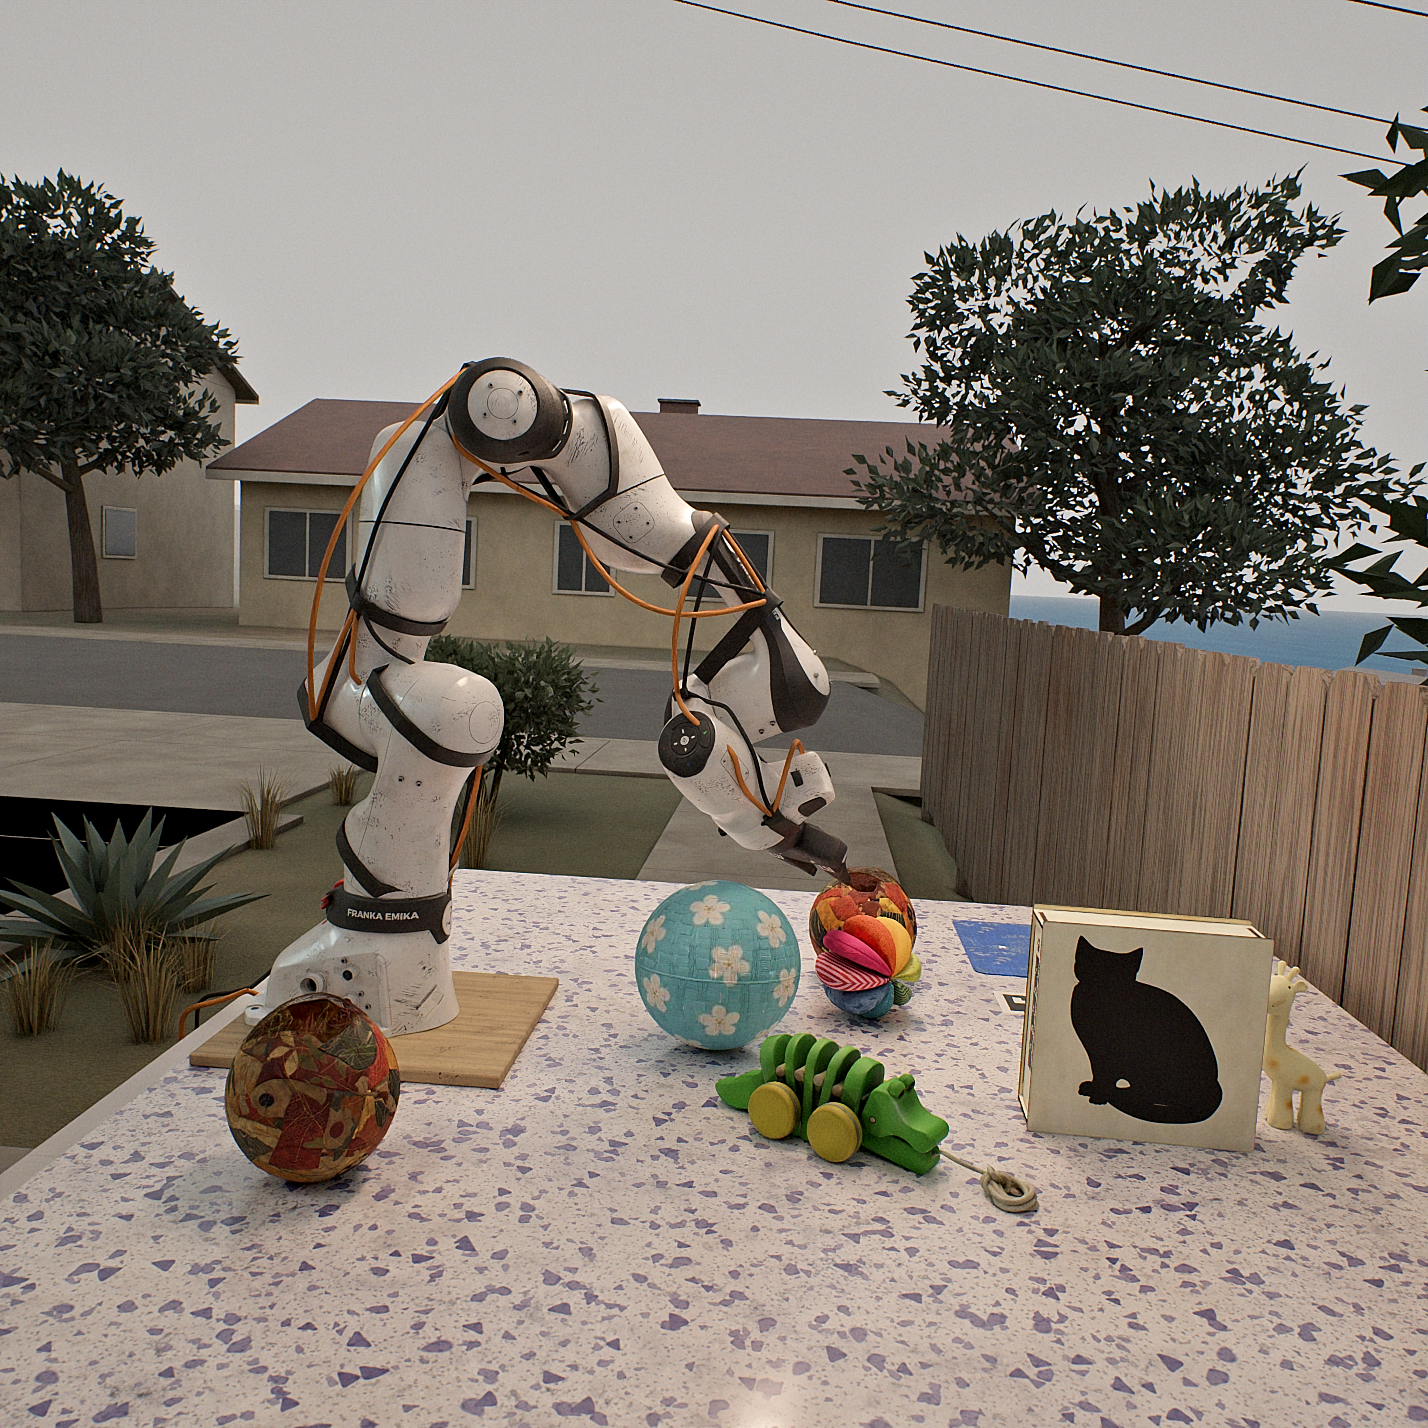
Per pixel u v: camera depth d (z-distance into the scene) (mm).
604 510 1331
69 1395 759
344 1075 991
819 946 1593
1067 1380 820
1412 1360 863
